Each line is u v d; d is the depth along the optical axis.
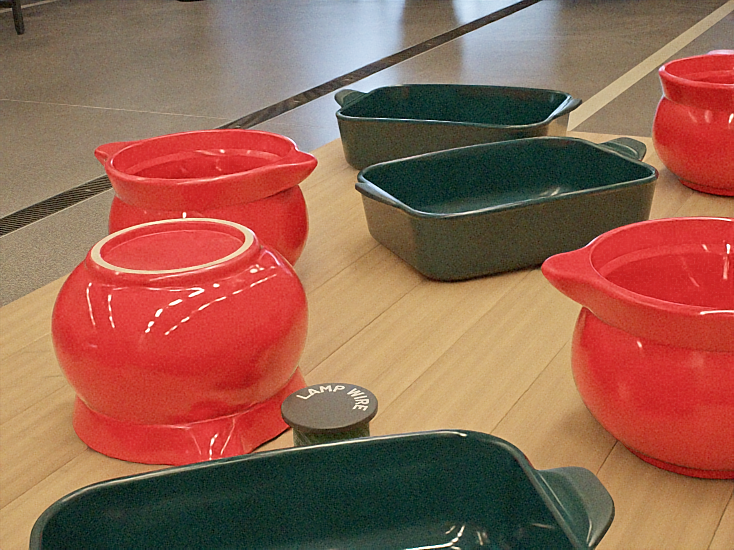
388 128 1.299
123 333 0.719
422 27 7.333
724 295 0.800
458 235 0.987
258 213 0.952
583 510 0.550
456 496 0.642
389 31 7.252
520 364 0.864
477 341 0.905
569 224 1.028
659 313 0.650
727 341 0.644
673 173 1.233
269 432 0.770
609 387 0.688
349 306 0.982
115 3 9.035
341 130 1.337
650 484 0.703
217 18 8.078
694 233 0.782
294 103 5.518
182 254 0.781
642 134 4.700
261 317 0.741
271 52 6.775
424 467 0.636
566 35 6.839
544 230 1.019
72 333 0.739
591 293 0.693
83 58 6.886
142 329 0.717
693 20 7.114
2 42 7.568
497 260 1.014
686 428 0.661
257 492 0.621
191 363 0.719
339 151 1.444
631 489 0.698
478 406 0.806
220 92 5.821
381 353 0.893
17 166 4.696
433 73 6.006
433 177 1.159
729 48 6.255
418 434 0.633
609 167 1.141
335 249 1.114
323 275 1.052
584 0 8.056
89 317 0.732
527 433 0.767
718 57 1.282
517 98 1.416
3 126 5.359
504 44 6.665
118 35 7.604
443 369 0.862
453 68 6.101
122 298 0.728
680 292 0.805
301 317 0.777
